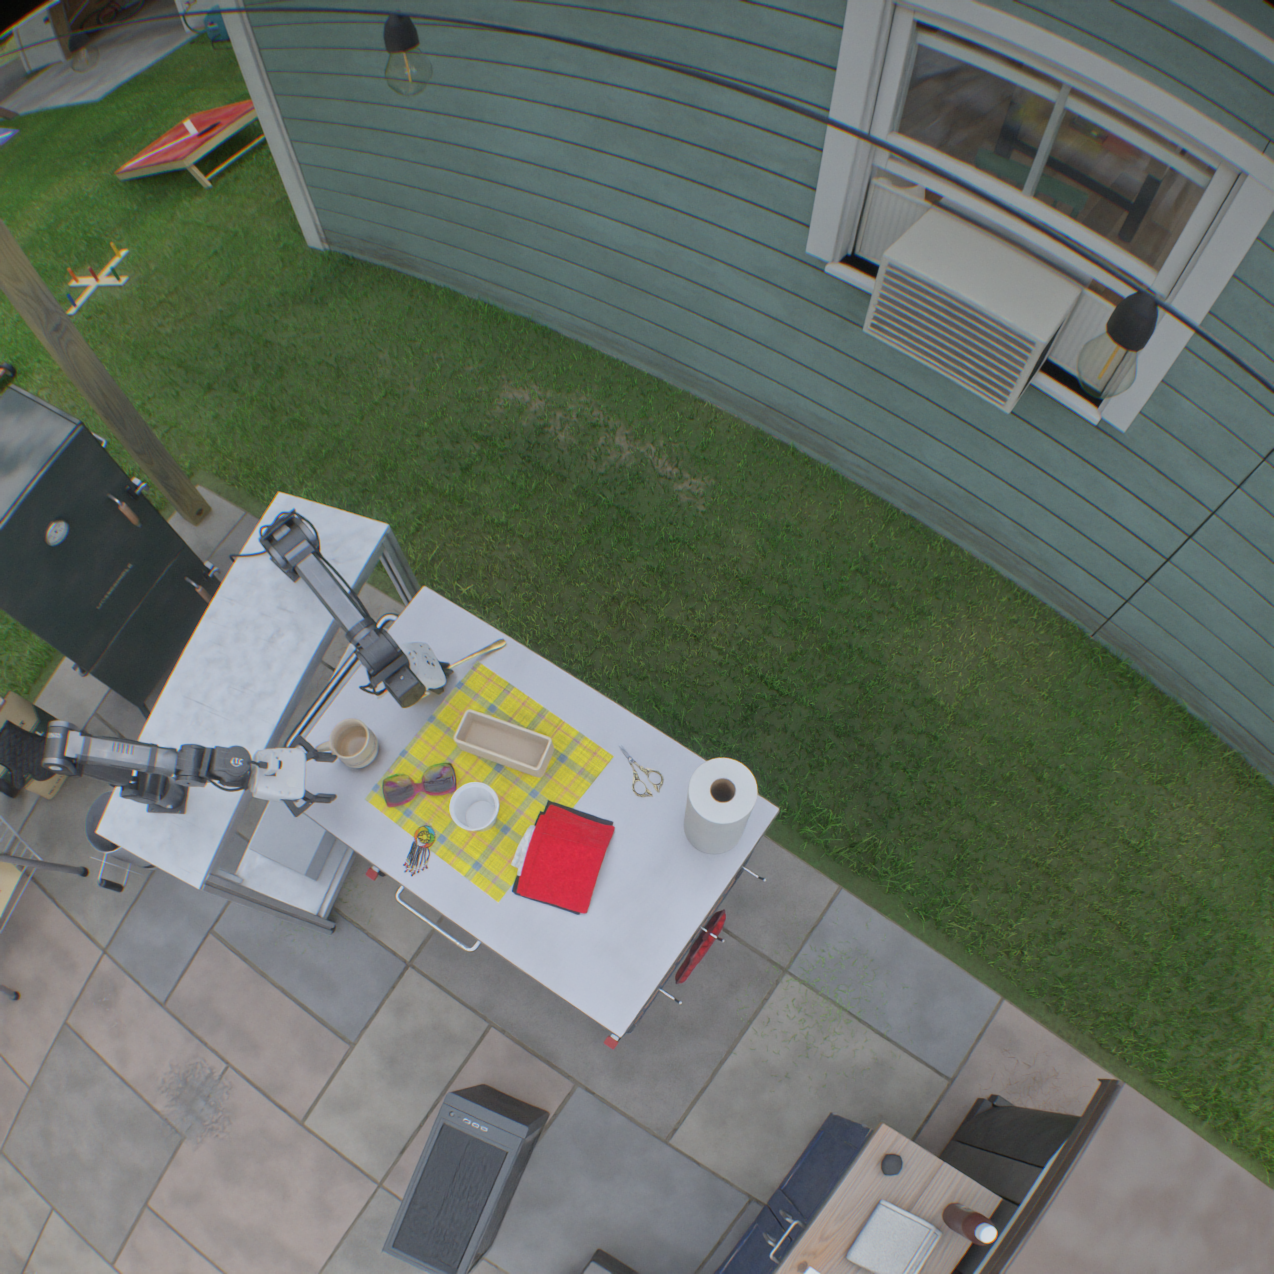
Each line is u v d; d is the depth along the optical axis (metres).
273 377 3.160
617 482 3.054
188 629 2.731
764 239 2.181
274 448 3.109
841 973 2.816
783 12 1.306
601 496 3.045
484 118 2.119
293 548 1.650
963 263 1.772
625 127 1.956
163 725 1.968
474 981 2.814
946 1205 1.960
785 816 2.865
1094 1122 1.825
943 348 1.961
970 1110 2.743
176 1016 2.794
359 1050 2.780
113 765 1.601
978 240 1.788
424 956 2.824
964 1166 2.427
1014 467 2.492
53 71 4.187
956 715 2.929
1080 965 2.814
